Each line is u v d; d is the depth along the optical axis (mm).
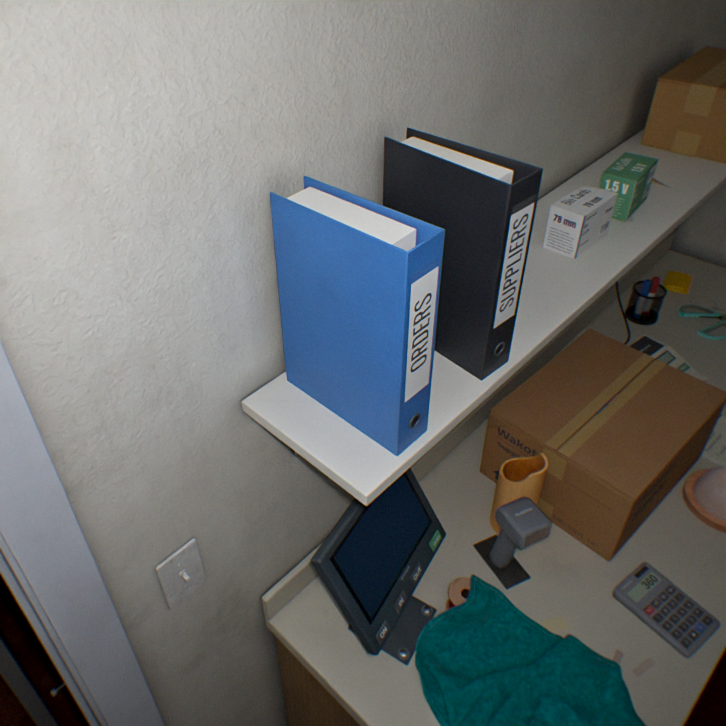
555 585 1234
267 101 723
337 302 752
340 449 822
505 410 1333
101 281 669
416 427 809
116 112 604
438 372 922
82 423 730
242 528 1051
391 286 668
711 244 2023
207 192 717
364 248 673
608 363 1421
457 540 1325
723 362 1677
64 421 711
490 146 1094
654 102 1404
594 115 1328
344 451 819
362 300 715
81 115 582
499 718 1022
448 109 967
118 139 617
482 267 811
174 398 816
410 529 1118
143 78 609
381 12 788
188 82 644
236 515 1023
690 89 1344
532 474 1197
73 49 553
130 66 595
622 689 1017
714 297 1892
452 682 1076
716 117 1335
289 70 726
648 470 1190
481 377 898
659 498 1320
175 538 938
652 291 1791
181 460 875
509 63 1030
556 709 1025
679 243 2094
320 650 1169
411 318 685
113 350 717
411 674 1125
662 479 1243
